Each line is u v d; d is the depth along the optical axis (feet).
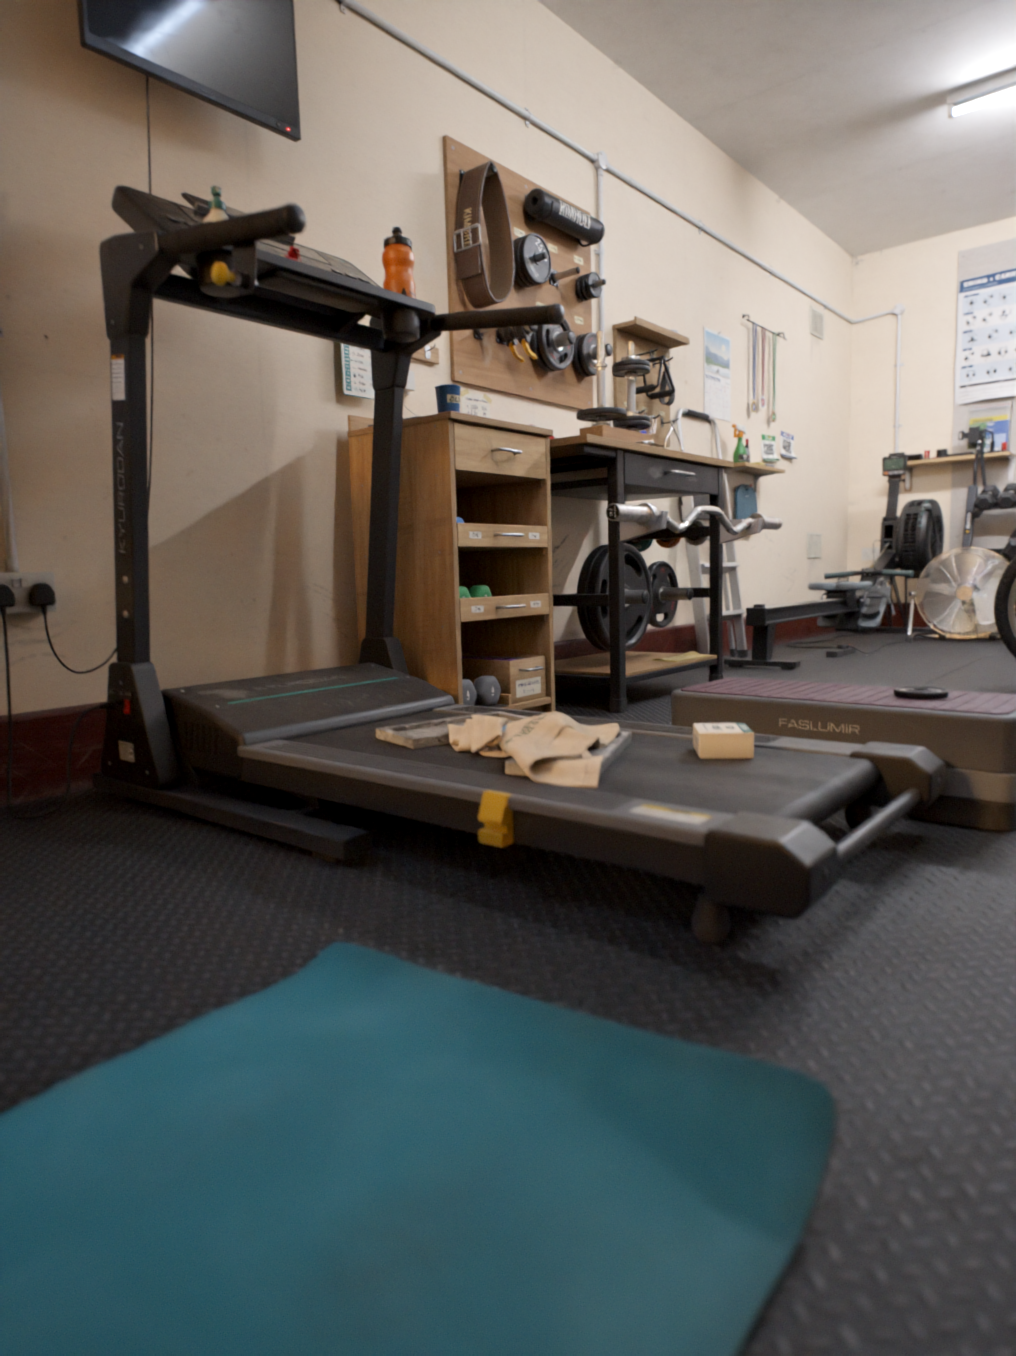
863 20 10.644
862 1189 2.072
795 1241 1.876
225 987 3.204
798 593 17.471
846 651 14.271
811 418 17.490
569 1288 1.782
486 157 9.479
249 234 4.483
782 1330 1.696
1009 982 3.063
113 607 6.601
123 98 6.445
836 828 4.911
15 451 6.005
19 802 6.057
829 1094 2.090
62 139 6.129
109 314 5.401
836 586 15.048
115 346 5.436
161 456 6.832
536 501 8.474
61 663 6.136
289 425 7.750
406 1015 2.872
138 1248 1.928
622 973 3.220
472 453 7.516
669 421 12.652
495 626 8.993
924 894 3.897
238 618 7.454
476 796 4.110
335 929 3.704
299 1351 1.656
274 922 3.800
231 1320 1.731
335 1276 1.825
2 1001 3.147
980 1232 1.928
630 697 10.224
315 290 5.789
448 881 4.246
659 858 3.532
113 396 5.517
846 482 19.335
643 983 3.137
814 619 17.971
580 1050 2.519
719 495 10.643
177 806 5.515
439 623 7.598
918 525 16.858
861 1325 1.702
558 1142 2.241
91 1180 2.154
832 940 3.449
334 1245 1.903
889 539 17.385
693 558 13.160
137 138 6.543
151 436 6.462
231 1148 2.252
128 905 4.054
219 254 5.187
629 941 3.496
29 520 6.100
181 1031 2.843
